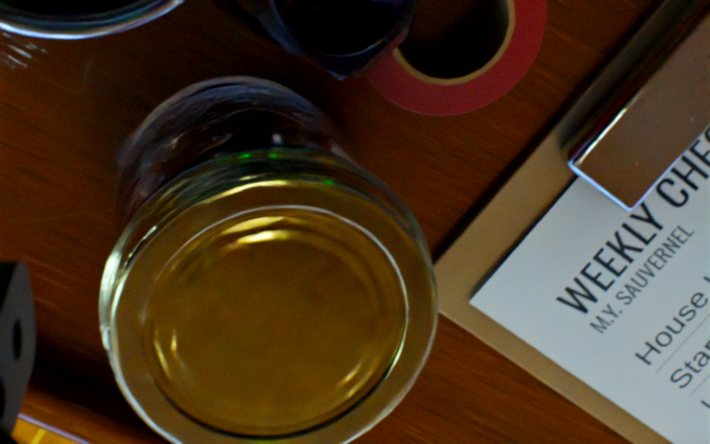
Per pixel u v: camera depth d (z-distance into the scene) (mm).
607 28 468
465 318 497
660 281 503
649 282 503
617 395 518
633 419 527
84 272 469
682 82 462
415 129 470
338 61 391
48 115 446
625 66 470
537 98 474
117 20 380
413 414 514
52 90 443
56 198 458
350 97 462
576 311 502
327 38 406
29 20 376
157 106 452
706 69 461
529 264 491
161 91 450
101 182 458
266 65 453
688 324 513
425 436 518
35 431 1536
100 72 444
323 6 424
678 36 457
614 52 471
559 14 463
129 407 483
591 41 469
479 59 450
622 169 470
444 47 461
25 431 1534
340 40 403
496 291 492
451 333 503
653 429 527
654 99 462
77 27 378
